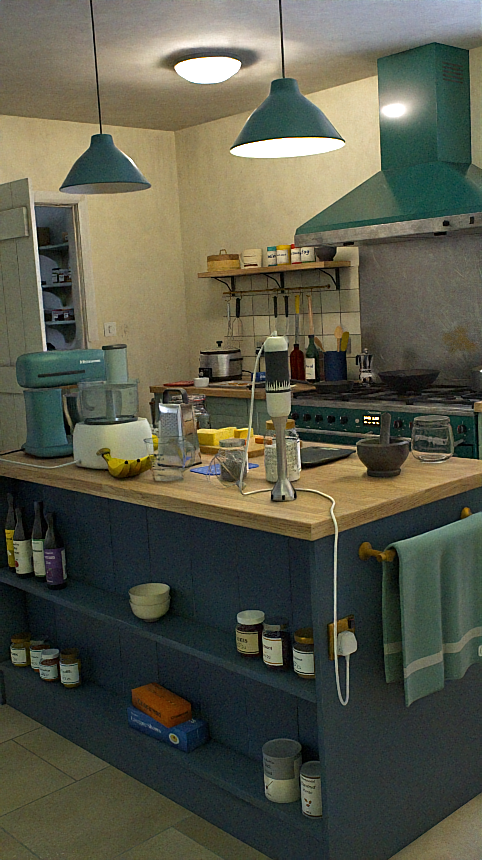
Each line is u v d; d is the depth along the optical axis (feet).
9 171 16.921
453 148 13.959
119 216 18.620
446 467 8.176
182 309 19.876
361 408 14.004
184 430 8.908
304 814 7.232
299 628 7.495
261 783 7.749
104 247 18.425
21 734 10.058
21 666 10.606
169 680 8.969
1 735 10.062
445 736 7.911
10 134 16.887
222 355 17.676
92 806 8.526
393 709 7.383
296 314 17.172
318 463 8.629
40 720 10.269
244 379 18.050
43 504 10.315
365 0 11.377
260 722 8.031
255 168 17.799
